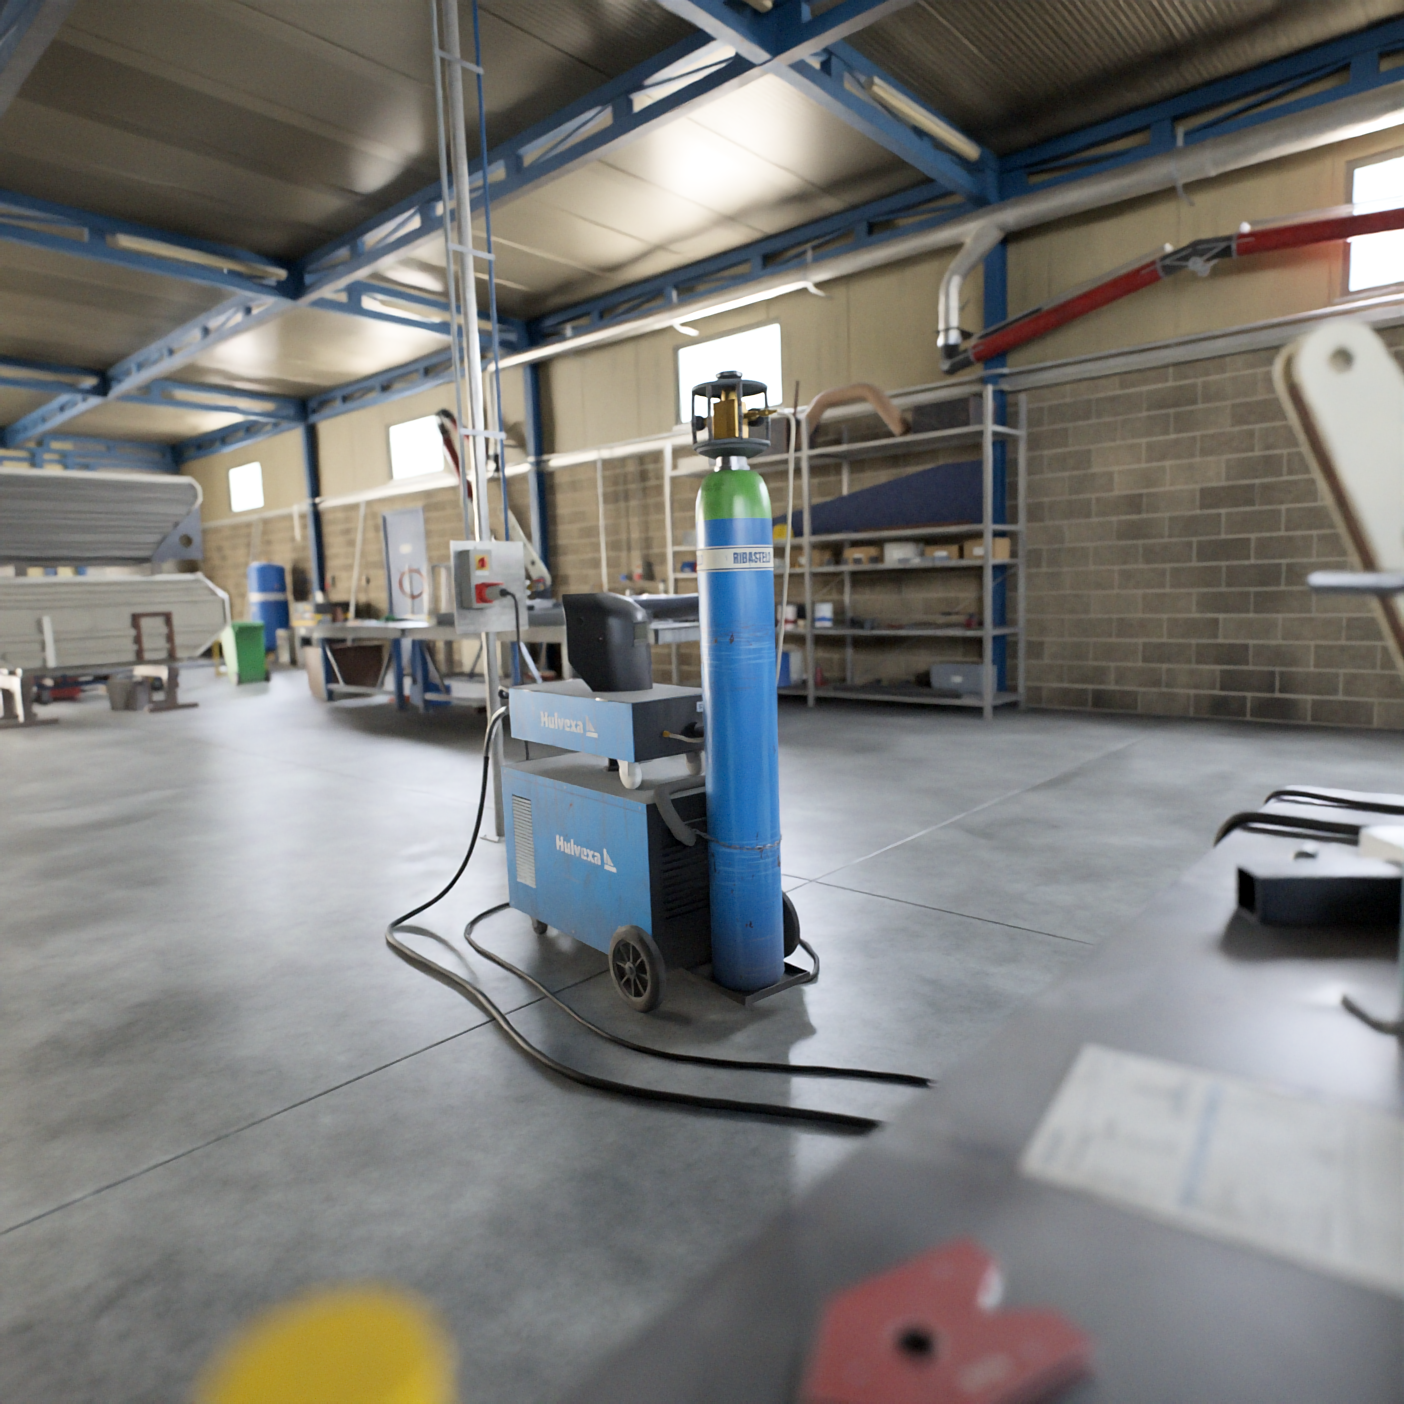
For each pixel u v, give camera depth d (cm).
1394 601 96.6
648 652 303.7
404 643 1546.8
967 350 797.5
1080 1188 65.4
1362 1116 72.6
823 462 928.5
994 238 773.3
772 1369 51.4
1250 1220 61.6
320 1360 27.9
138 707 1052.4
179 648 1049.4
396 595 1546.8
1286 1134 70.7
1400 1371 49.8
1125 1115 73.9
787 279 909.4
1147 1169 67.2
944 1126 73.4
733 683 248.1
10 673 999.2
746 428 251.0
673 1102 216.2
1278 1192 64.2
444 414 1321.9
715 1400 49.6
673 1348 53.0
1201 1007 91.6
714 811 255.9
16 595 936.4
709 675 251.6
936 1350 51.6
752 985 257.9
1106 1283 56.7
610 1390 50.4
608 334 1083.9
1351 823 145.6
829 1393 47.9
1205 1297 55.3
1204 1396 48.7
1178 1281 56.6
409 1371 27.4
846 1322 52.4
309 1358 28.0
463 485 427.7
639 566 1138.1
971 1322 52.1
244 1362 28.0
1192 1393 48.9
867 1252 60.0
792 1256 59.9
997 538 793.3
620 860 272.0
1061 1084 78.8
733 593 245.2
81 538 976.3
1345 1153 68.1
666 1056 237.3
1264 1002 92.2
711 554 246.1
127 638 1010.9
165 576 1031.5
